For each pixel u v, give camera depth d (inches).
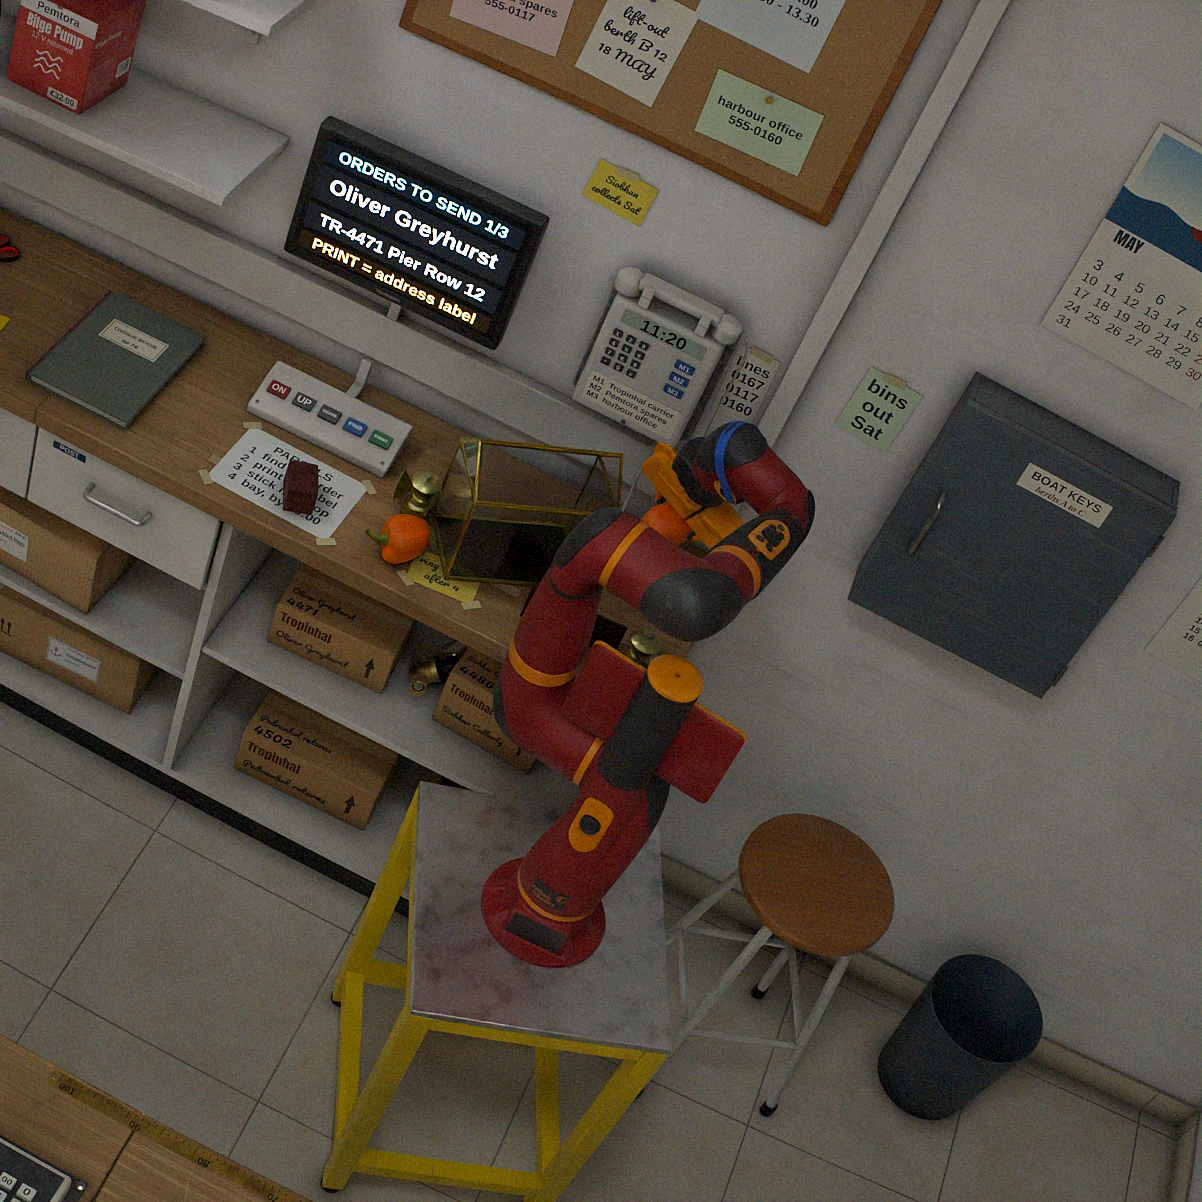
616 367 121.01
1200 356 110.42
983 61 103.31
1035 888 143.95
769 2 104.61
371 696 133.77
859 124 107.92
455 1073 137.19
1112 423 115.86
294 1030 134.94
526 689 106.38
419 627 140.04
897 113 107.31
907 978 154.77
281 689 131.72
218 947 137.56
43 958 131.30
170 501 121.92
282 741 141.24
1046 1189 147.30
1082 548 117.73
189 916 138.52
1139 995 147.98
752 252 116.72
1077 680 129.75
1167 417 114.18
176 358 126.39
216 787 141.91
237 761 142.98
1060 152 105.35
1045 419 115.84
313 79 118.39
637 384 121.53
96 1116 86.62
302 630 131.96
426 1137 132.50
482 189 115.76
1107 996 149.23
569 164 116.78
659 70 109.75
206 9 106.02
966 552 120.97
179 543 124.17
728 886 136.48
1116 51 100.03
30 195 131.90
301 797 143.53
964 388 117.96
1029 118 104.64
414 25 112.88
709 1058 145.92
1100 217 107.14
